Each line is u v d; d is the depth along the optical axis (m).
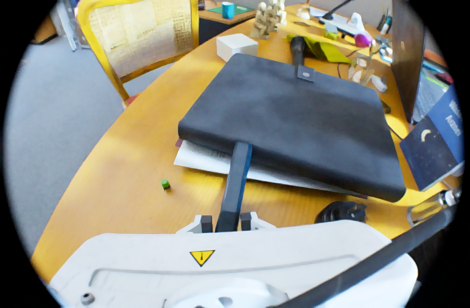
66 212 0.232
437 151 0.255
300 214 0.256
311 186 0.255
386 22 0.837
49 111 1.411
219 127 0.252
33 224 0.841
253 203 0.263
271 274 0.088
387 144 0.253
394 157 0.239
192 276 0.089
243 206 0.260
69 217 0.229
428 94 0.479
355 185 0.223
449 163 0.229
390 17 0.882
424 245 0.115
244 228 0.161
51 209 0.911
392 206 0.266
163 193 0.264
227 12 1.101
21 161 1.081
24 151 1.136
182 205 0.255
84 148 1.191
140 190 0.264
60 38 2.536
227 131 0.249
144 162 0.294
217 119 0.260
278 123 0.262
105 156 0.296
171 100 0.390
